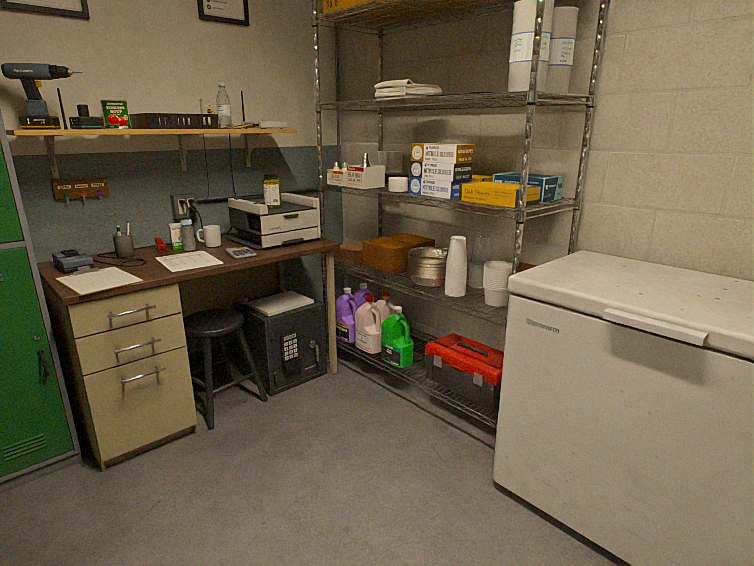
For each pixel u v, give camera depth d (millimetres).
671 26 1619
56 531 1635
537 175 1953
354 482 1858
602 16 1724
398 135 2648
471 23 2170
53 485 1845
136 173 2273
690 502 1288
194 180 2464
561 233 2066
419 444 2080
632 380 1333
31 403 1795
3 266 1640
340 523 1666
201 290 2587
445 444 2080
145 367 1914
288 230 2343
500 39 2083
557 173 2022
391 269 2332
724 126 1570
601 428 1433
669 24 1621
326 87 2860
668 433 1291
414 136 2564
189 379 2055
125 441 1930
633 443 1370
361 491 1812
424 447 2060
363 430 2176
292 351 2448
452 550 1560
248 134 2568
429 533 1625
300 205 2486
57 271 1956
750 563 1210
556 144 1999
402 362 2370
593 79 1791
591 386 1428
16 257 1659
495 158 2227
